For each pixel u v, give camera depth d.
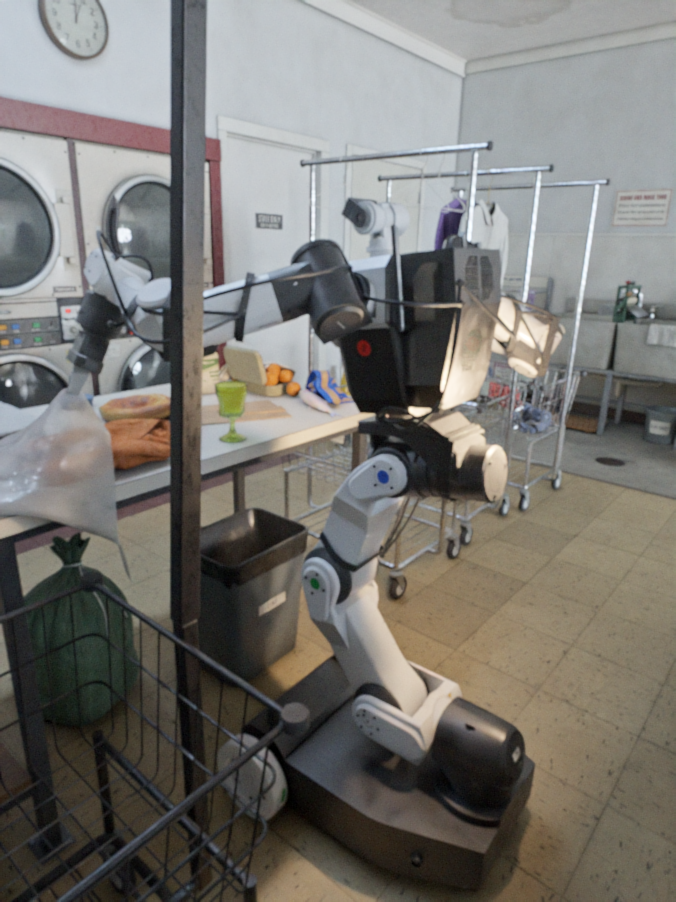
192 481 0.937
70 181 2.993
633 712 1.860
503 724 1.318
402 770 1.421
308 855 1.394
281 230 4.259
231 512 3.196
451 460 1.149
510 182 5.355
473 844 1.247
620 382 4.869
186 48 0.773
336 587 1.390
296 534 2.039
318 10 3.984
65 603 1.669
